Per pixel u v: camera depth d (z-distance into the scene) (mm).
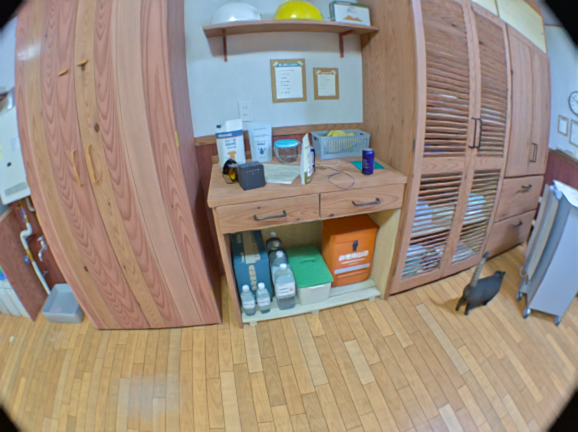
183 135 1132
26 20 462
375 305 1593
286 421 979
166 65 850
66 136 856
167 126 965
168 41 820
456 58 944
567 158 1353
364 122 1563
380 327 1434
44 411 694
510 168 1328
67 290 1661
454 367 1078
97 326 1360
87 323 1444
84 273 1174
